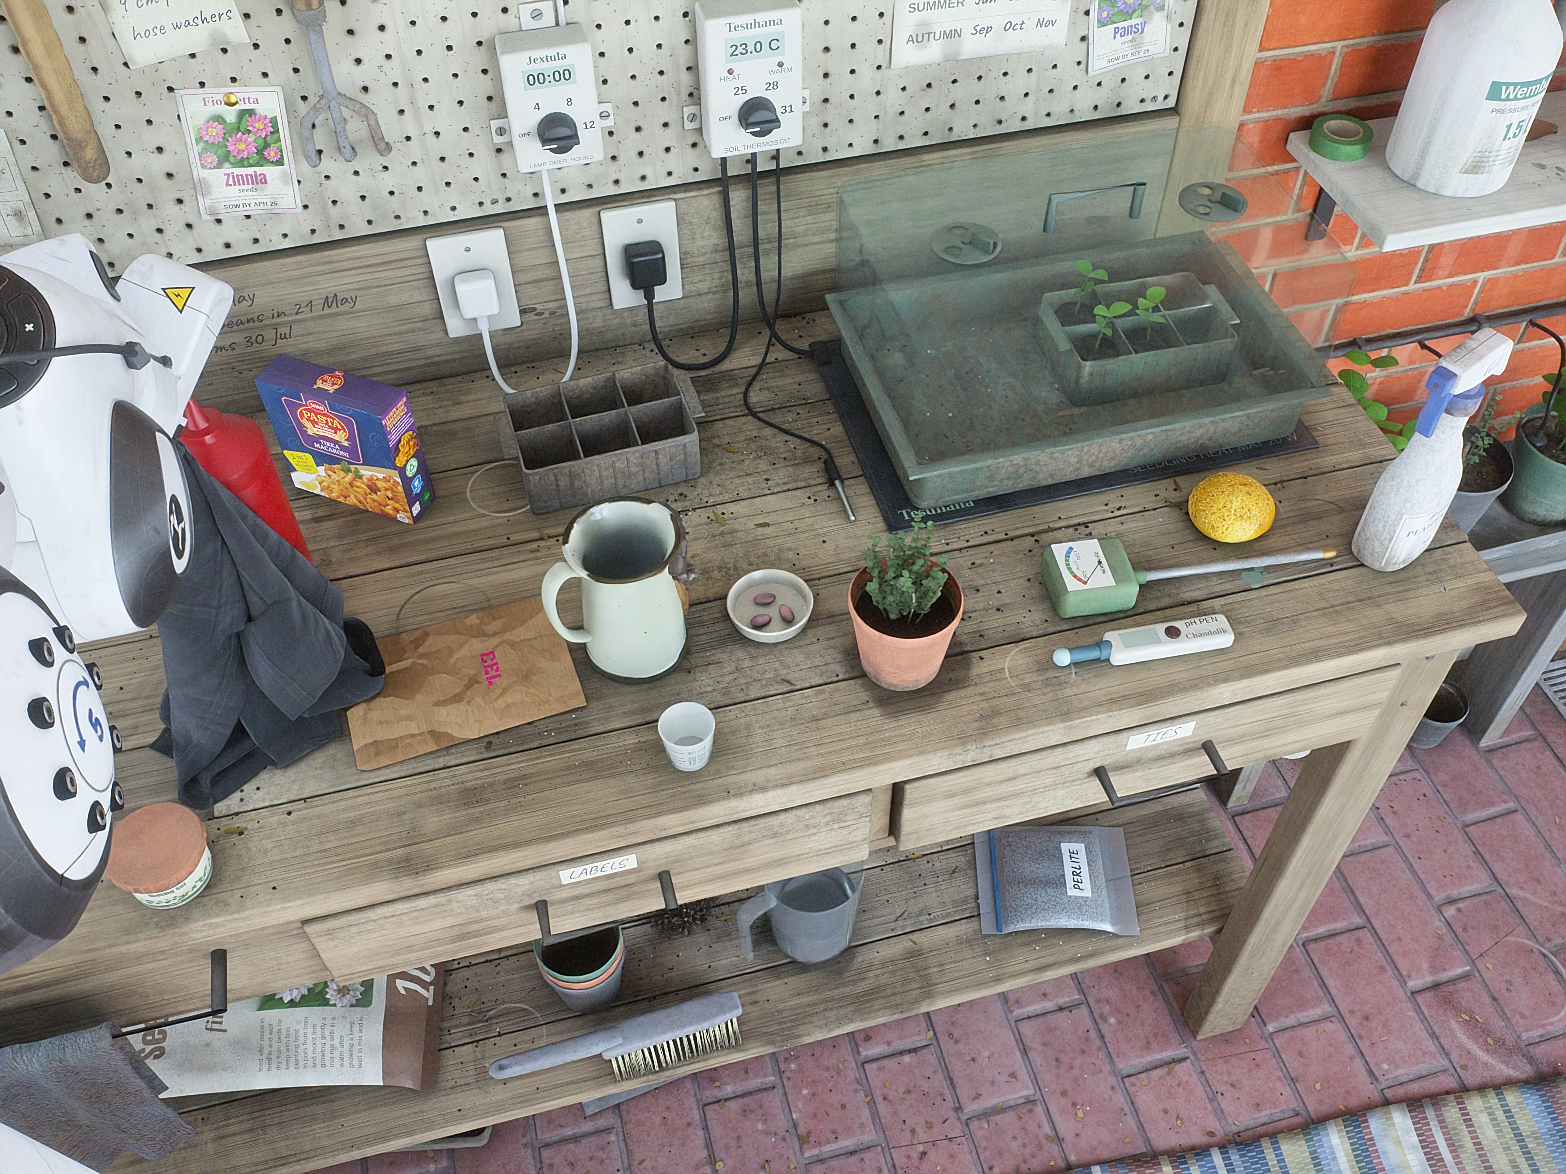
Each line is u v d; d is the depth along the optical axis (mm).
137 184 1152
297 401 1167
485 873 1024
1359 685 1185
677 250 1318
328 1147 1508
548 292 1326
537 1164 1726
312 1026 1537
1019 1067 1797
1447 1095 1754
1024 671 1117
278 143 1157
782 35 1161
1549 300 1793
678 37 1182
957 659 1126
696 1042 1582
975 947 1655
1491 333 1043
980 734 1077
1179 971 1884
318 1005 1551
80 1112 1074
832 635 1144
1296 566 1187
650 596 1049
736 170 1293
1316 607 1156
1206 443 1259
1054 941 1659
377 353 1327
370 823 1031
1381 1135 1722
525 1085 1552
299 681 1033
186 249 1207
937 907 1690
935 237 1174
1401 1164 1698
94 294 735
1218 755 1176
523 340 1360
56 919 300
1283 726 1203
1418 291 1716
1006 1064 1800
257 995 1126
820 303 1422
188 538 698
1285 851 1466
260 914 988
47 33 1016
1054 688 1105
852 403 1326
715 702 1101
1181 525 1220
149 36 1065
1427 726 2057
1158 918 1676
